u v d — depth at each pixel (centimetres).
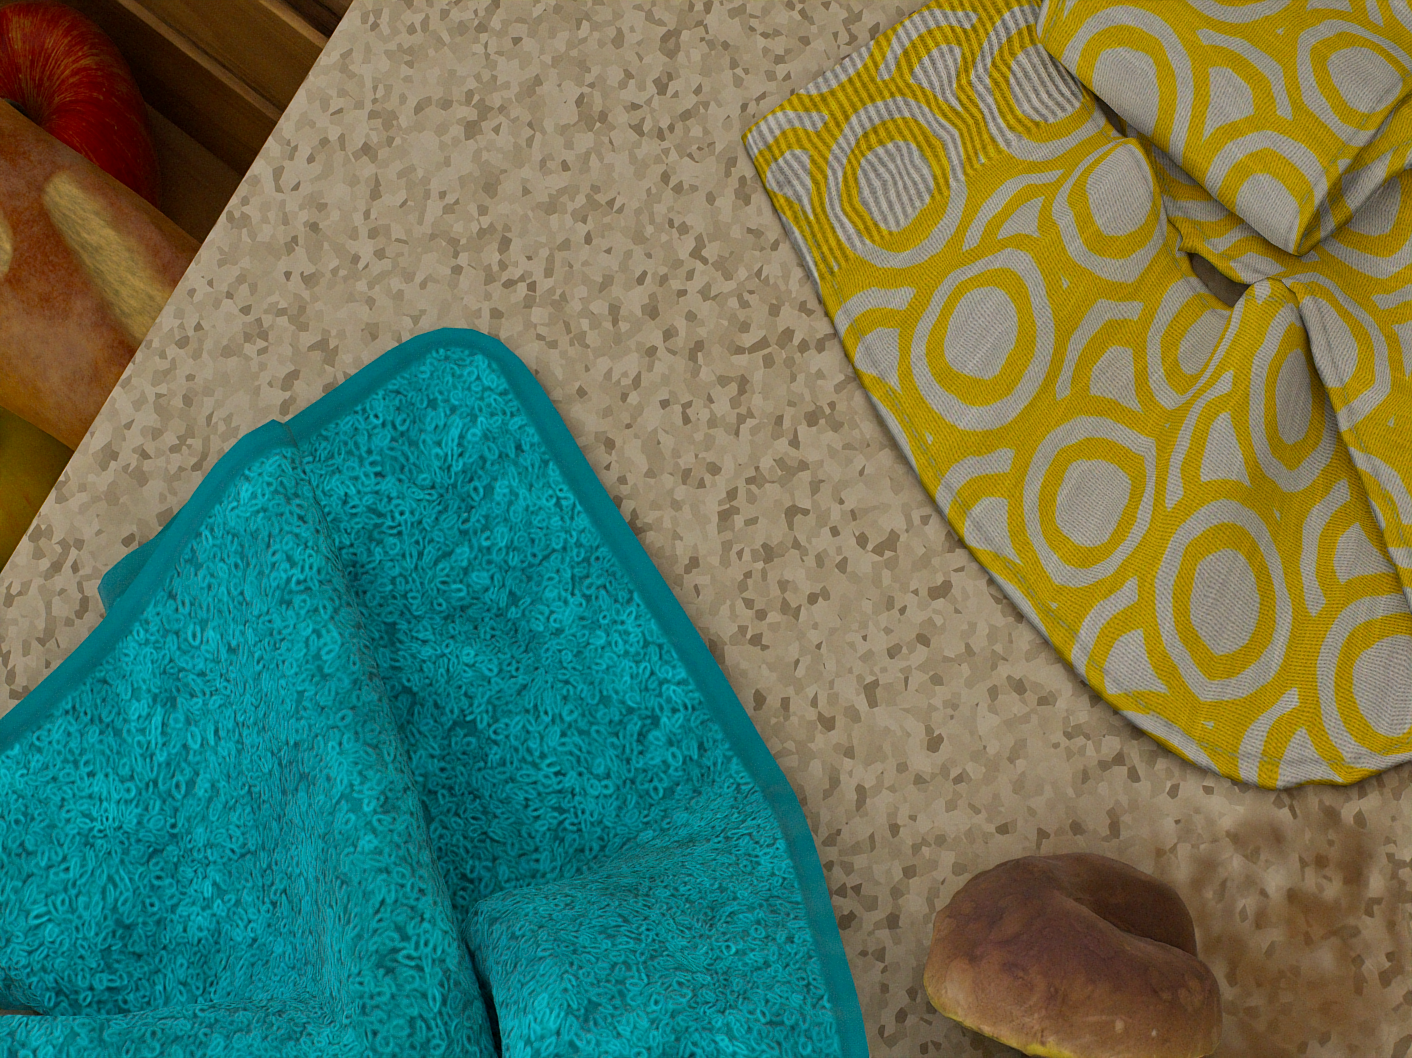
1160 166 70.0
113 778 64.6
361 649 62.7
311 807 61.9
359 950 60.2
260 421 68.9
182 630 64.5
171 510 68.3
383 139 70.9
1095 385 68.3
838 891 65.4
